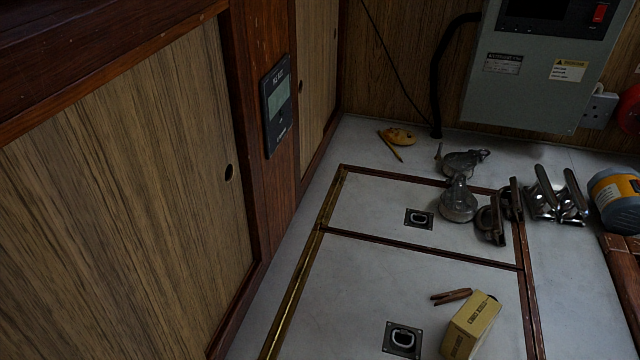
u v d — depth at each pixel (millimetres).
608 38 777
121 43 284
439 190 890
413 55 998
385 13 957
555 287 690
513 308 657
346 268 718
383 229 795
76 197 277
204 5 375
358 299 668
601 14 751
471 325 537
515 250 754
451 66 989
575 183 822
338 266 722
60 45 238
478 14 866
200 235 481
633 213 742
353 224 805
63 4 263
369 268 719
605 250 745
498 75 874
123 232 330
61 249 272
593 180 825
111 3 270
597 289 687
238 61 462
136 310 367
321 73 854
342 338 614
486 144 1035
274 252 733
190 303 487
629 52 869
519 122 925
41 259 258
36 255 254
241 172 563
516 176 931
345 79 1086
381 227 799
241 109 498
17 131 223
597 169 955
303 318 640
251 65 499
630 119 901
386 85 1065
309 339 612
